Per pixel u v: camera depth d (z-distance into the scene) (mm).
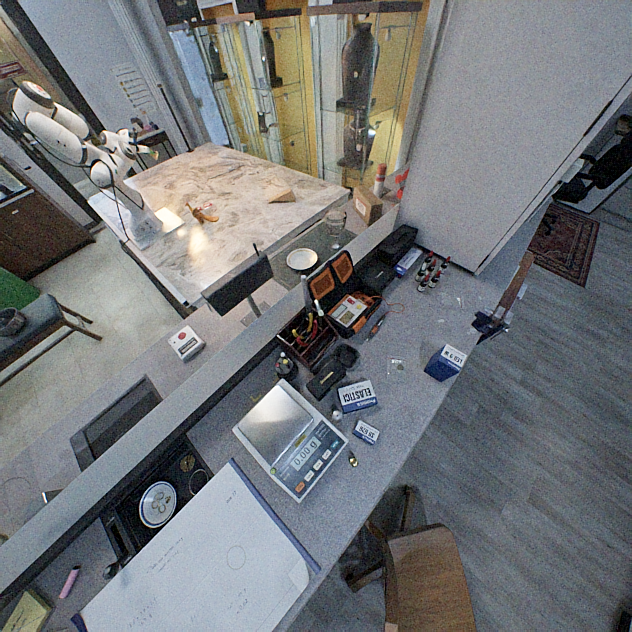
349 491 492
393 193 1116
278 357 672
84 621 374
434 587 753
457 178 606
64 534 437
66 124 864
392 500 1246
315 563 422
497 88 424
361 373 636
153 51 2307
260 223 1230
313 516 470
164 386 639
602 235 2373
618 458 1258
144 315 2031
